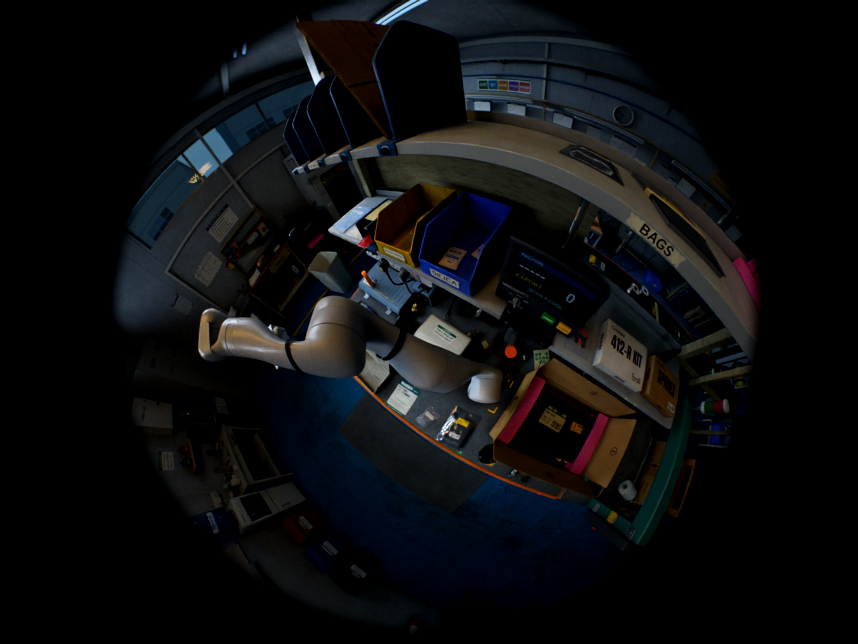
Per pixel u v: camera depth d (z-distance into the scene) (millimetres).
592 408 539
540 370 615
